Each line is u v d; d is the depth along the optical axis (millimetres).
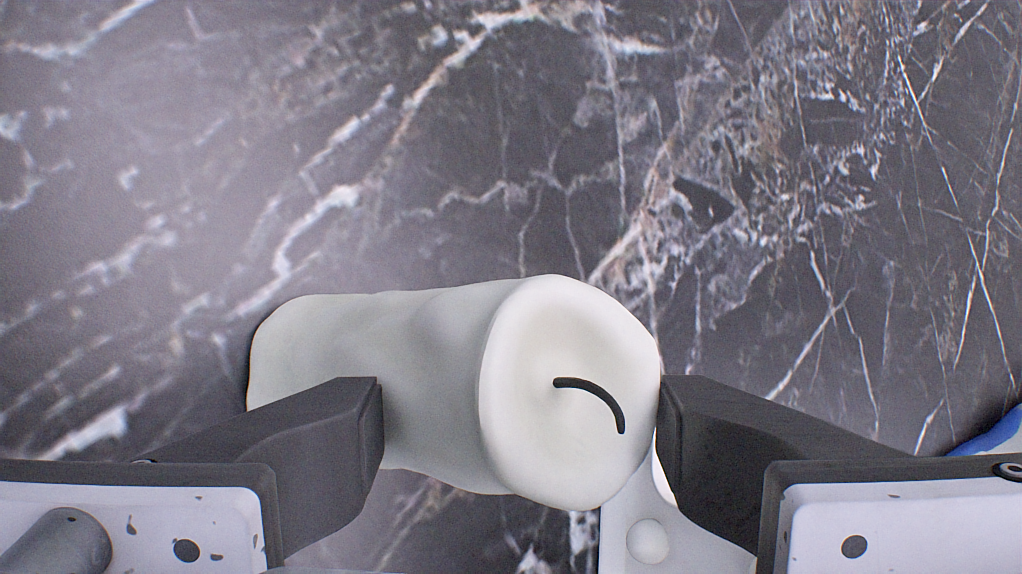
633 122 308
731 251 339
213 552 80
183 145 207
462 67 261
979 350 478
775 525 85
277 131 222
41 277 185
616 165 301
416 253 246
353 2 239
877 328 405
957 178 474
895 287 419
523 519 264
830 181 388
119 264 196
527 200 274
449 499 247
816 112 385
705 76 336
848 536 79
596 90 297
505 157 269
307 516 130
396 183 244
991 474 83
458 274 255
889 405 408
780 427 124
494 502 257
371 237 237
